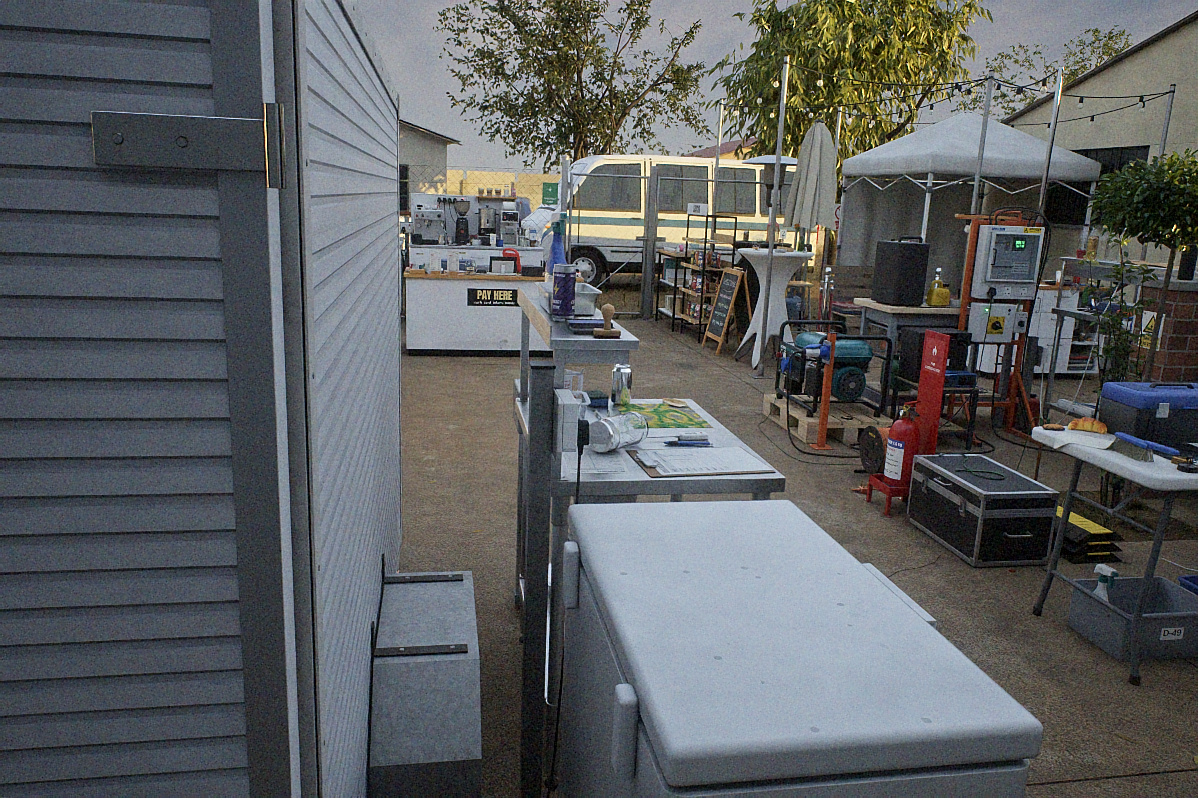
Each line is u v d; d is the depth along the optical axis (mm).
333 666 1113
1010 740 1171
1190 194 3939
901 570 3793
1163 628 3085
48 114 726
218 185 758
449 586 2067
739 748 1104
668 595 1511
